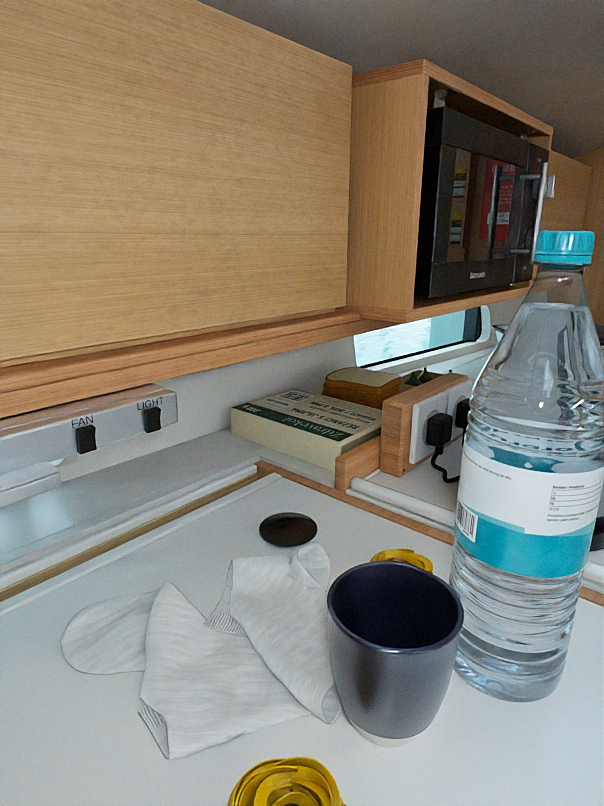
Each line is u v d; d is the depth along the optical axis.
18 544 0.529
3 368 0.427
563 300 1.724
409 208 0.673
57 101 0.403
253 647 0.403
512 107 0.835
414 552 0.532
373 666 0.291
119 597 0.458
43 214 0.412
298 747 0.328
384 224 0.702
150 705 0.344
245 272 0.587
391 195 0.685
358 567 0.355
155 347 0.512
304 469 0.705
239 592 0.461
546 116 1.163
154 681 0.357
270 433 0.765
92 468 0.695
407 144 0.655
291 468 0.711
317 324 0.688
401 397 0.689
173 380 0.778
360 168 0.706
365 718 0.310
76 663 0.388
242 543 0.544
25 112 0.388
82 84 0.415
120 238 0.465
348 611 0.357
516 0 0.679
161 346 0.517
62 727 0.340
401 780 0.309
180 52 0.473
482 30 0.735
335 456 0.691
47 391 0.446
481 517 0.336
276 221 0.608
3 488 0.374
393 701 0.296
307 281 0.672
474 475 0.337
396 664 0.286
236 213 0.560
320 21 0.629
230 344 0.577
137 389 0.508
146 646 0.394
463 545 0.356
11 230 0.396
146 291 0.496
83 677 0.378
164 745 0.327
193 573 0.495
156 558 0.518
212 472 0.693
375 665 0.290
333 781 0.279
